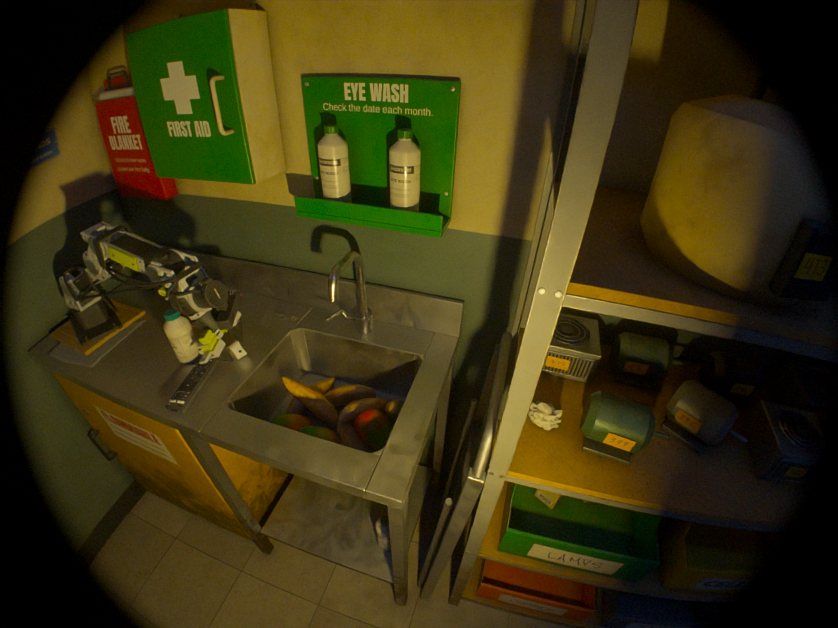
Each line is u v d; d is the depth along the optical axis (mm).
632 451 646
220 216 1079
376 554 1203
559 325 865
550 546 812
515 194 804
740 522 568
